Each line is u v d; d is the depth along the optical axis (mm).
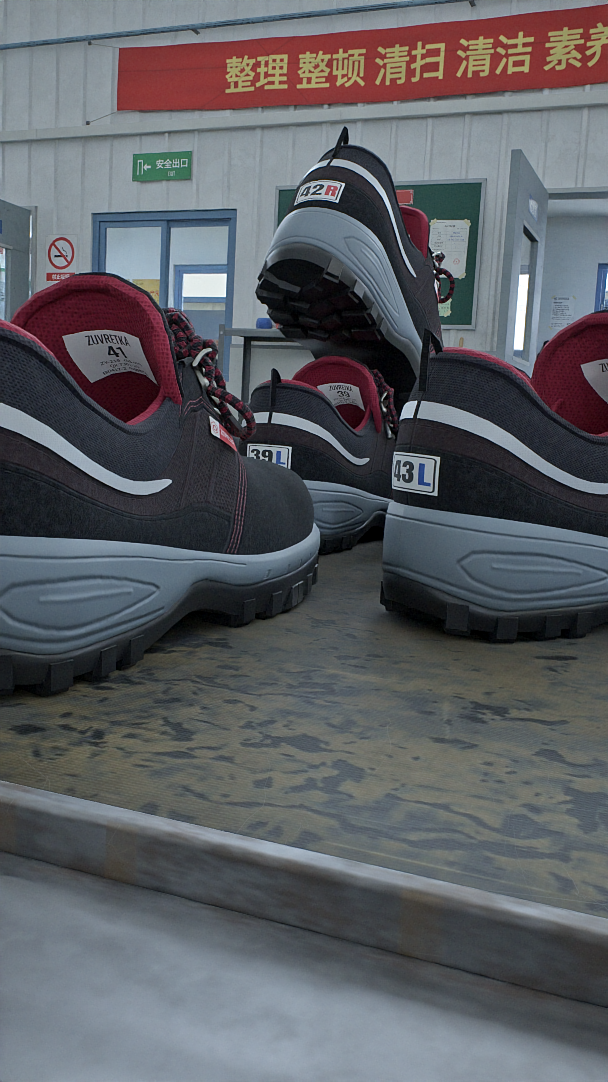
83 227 5936
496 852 218
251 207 5518
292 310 699
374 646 406
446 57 4986
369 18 5159
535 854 218
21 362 300
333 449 650
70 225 5968
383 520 740
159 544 364
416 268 729
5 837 207
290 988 162
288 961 170
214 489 397
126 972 164
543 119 4874
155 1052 144
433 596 424
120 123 5705
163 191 5692
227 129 5504
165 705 311
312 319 698
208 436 393
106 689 325
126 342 392
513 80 4884
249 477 433
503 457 411
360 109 5170
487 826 231
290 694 331
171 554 369
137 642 351
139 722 293
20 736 276
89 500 317
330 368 725
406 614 475
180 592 377
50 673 310
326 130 5294
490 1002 161
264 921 183
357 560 642
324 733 292
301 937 178
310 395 643
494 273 5040
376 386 704
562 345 495
